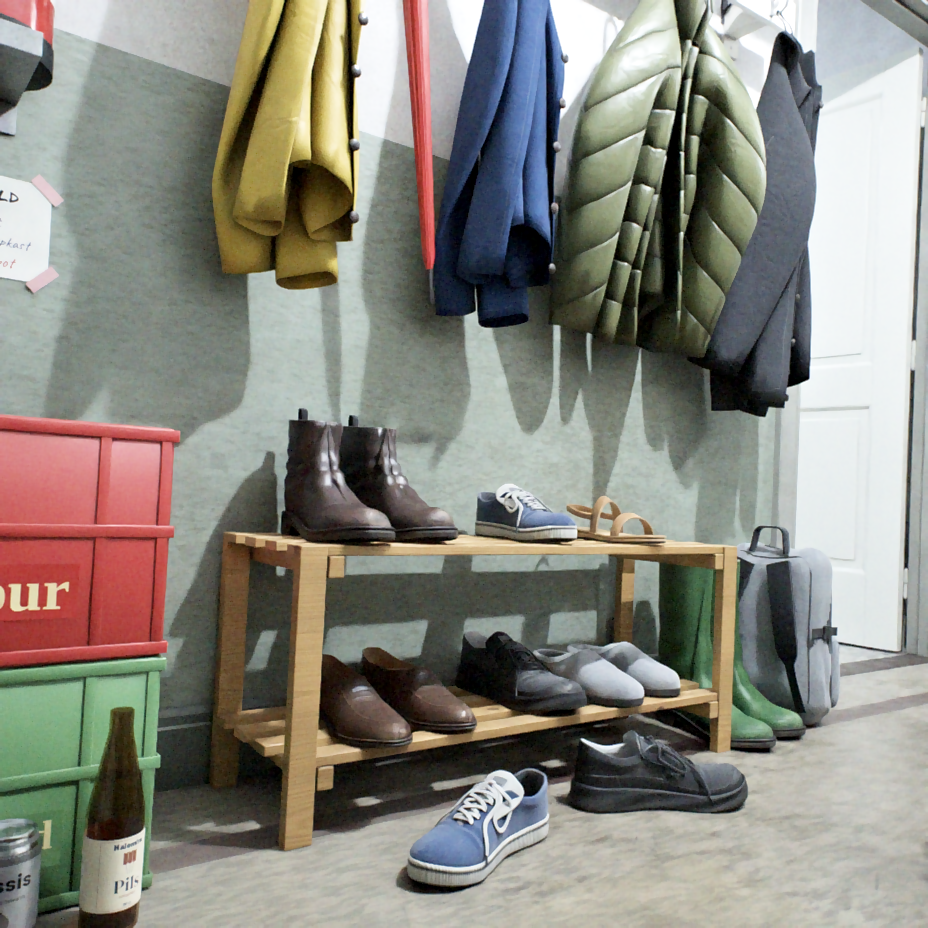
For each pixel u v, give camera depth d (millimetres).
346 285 1515
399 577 1584
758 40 2222
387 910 977
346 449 1446
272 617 1436
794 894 1070
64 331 1243
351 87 1320
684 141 1800
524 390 1761
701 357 1930
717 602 1668
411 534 1266
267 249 1332
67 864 950
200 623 1363
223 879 1034
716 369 1982
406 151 1588
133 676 989
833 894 1076
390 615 1573
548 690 1420
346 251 1515
